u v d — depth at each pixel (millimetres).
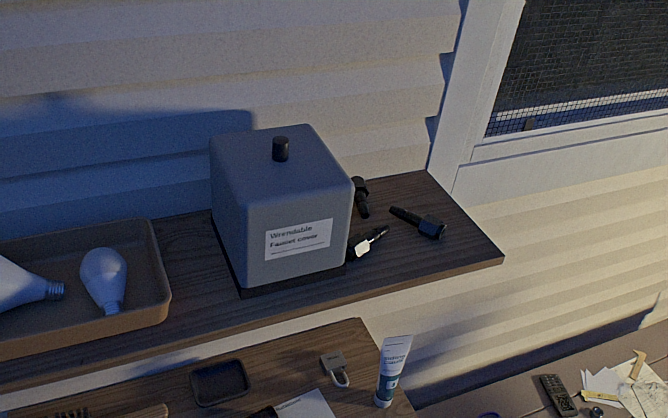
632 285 1739
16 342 634
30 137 720
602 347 1634
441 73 929
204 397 1060
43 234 759
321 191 700
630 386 1534
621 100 1250
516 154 1132
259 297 766
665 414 1469
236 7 732
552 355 1808
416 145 1000
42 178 772
